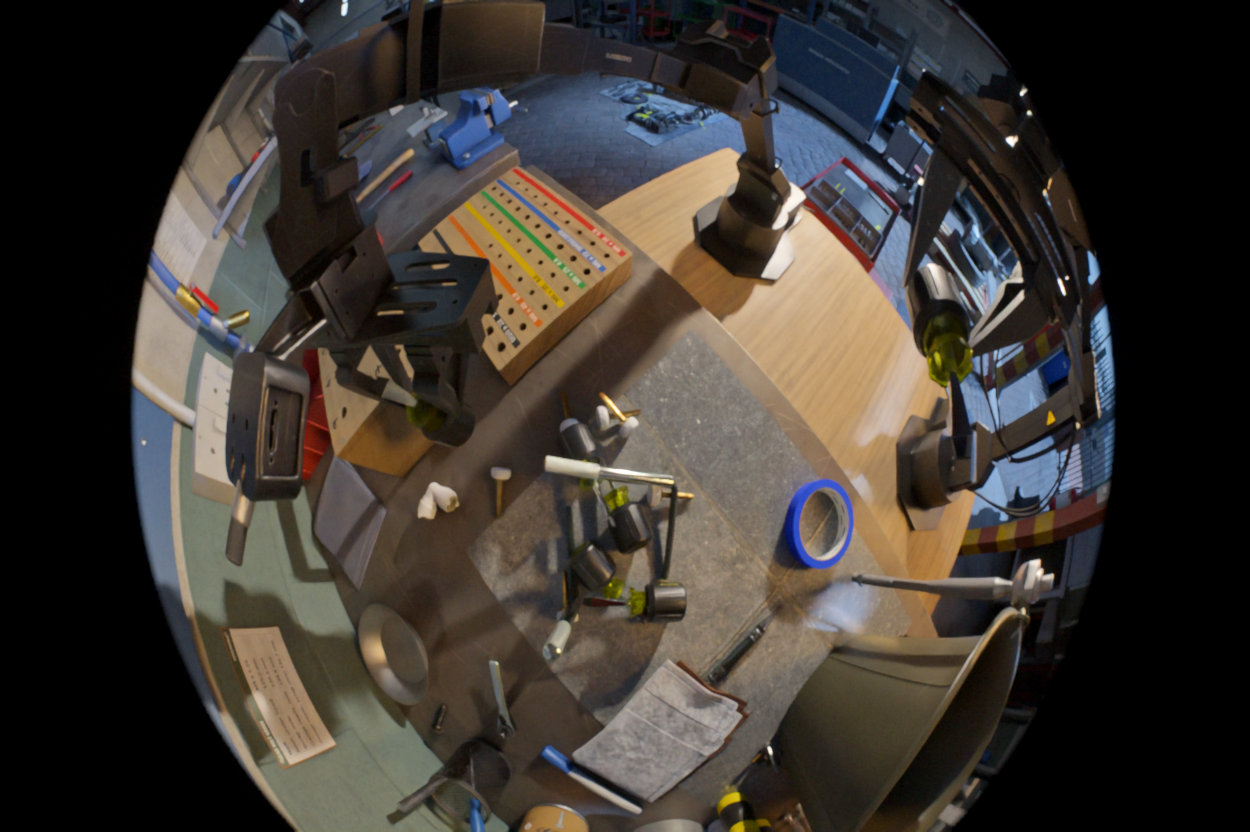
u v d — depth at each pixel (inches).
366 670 10.02
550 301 14.44
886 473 16.35
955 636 33.39
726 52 6.31
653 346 15.51
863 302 20.07
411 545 12.92
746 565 12.56
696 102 80.35
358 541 12.61
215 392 5.83
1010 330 2.37
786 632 11.52
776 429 14.20
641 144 73.01
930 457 13.98
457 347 5.25
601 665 11.49
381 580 12.30
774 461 13.79
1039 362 24.65
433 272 5.09
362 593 11.98
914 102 2.34
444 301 4.67
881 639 9.11
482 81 2.90
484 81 2.92
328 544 12.24
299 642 6.70
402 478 13.86
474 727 10.25
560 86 89.53
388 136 26.64
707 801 8.73
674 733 9.83
